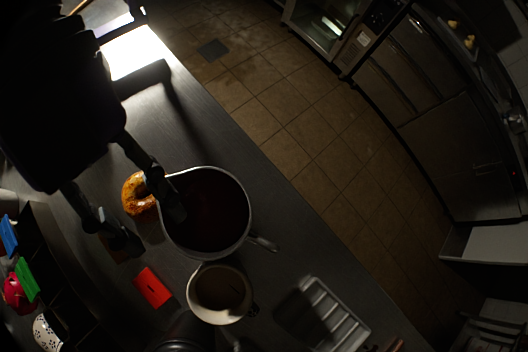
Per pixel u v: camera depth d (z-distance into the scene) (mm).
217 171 231
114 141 91
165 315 291
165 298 285
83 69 56
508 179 849
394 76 1158
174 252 316
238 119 1330
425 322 1386
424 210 1558
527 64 639
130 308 277
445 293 1487
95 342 197
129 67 350
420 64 958
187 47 1345
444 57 810
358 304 369
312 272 361
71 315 191
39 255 209
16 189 240
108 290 273
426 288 1440
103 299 259
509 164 814
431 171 1405
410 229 1489
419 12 733
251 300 250
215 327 306
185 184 256
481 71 744
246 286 258
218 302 301
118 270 286
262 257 347
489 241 1111
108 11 357
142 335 271
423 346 385
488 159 927
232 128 376
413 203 1538
